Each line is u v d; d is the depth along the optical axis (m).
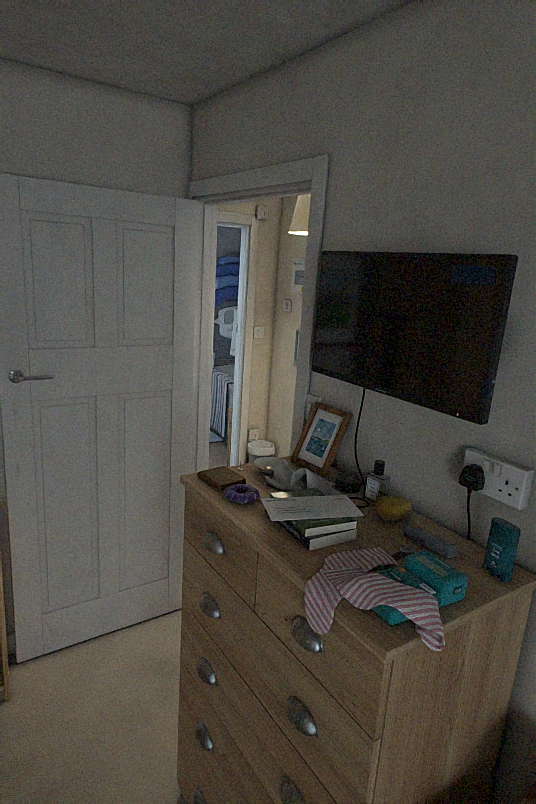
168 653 2.394
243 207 3.568
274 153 1.743
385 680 0.877
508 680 1.141
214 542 1.321
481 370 1.033
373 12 1.304
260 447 4.112
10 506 2.091
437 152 1.220
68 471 2.189
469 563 1.123
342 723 0.974
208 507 1.341
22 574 2.188
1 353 1.935
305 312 1.659
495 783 1.248
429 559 1.028
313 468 1.557
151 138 2.132
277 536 1.179
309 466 1.571
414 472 1.363
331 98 1.496
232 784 1.394
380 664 0.874
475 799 1.197
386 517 1.262
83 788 1.779
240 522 1.232
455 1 1.152
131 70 1.822
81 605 2.374
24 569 2.187
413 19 1.245
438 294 1.101
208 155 2.112
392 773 0.962
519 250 1.078
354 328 1.320
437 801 1.093
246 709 1.290
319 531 1.145
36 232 1.904
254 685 1.245
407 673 0.907
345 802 0.989
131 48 1.630
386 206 1.361
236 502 1.328
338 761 0.995
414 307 1.157
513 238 1.087
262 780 1.253
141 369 2.249
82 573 2.341
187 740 1.638
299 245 3.594
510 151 1.077
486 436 1.179
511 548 1.041
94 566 2.370
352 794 0.969
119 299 2.131
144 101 2.084
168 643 2.455
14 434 2.031
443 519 1.299
